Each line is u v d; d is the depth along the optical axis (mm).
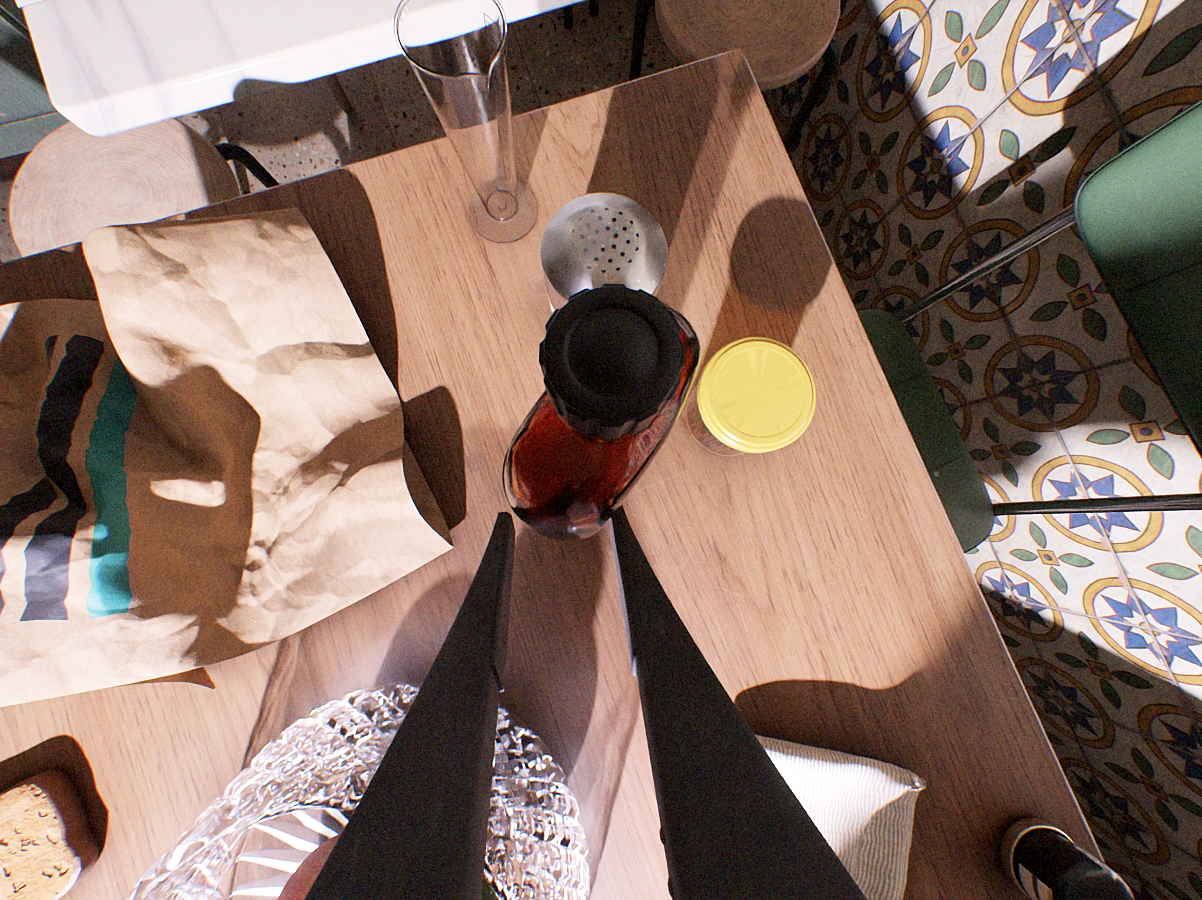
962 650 296
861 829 261
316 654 281
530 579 291
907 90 727
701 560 296
